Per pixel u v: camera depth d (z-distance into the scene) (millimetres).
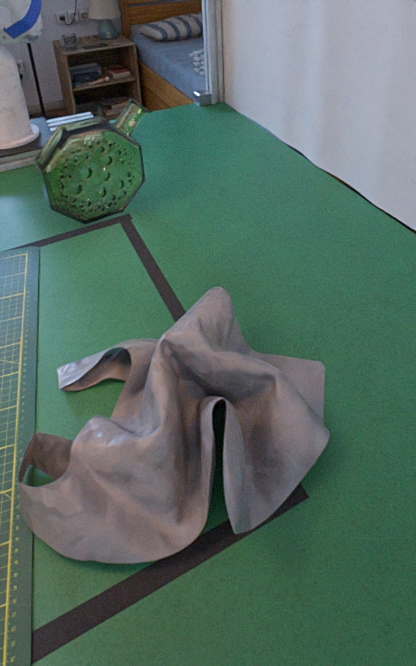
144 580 420
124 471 460
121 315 700
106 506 445
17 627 390
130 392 578
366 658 371
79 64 3344
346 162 1001
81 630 390
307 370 607
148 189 1008
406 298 719
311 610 399
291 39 1067
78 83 3063
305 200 961
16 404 573
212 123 1302
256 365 536
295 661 371
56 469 500
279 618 395
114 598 409
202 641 383
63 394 587
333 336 659
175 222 903
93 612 400
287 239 851
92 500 442
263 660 372
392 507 468
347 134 977
